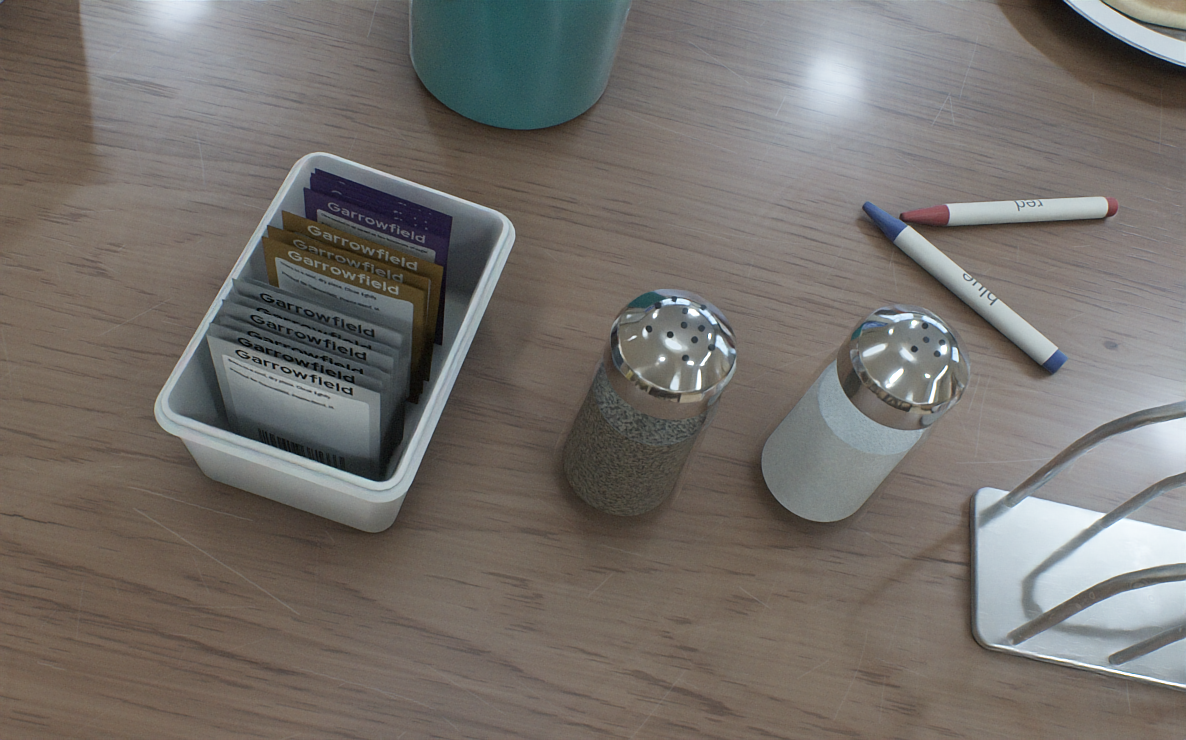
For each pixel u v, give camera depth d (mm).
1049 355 393
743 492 354
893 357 284
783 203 416
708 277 393
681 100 432
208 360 304
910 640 339
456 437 346
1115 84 481
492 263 325
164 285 355
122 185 370
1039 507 365
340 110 401
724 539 345
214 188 376
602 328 375
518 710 309
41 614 300
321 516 322
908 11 481
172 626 304
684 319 276
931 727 327
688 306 279
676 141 422
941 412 288
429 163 397
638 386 275
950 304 406
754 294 393
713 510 349
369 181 336
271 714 298
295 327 277
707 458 358
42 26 397
